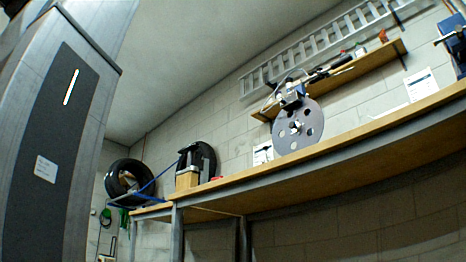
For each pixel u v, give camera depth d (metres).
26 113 0.332
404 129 0.733
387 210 1.233
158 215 1.954
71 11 0.452
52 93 0.388
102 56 0.528
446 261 0.828
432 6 1.260
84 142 0.456
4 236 0.246
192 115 3.252
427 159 1.042
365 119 1.538
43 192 0.342
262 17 2.219
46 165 0.358
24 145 0.320
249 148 2.291
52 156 0.374
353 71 1.619
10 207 0.272
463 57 0.548
